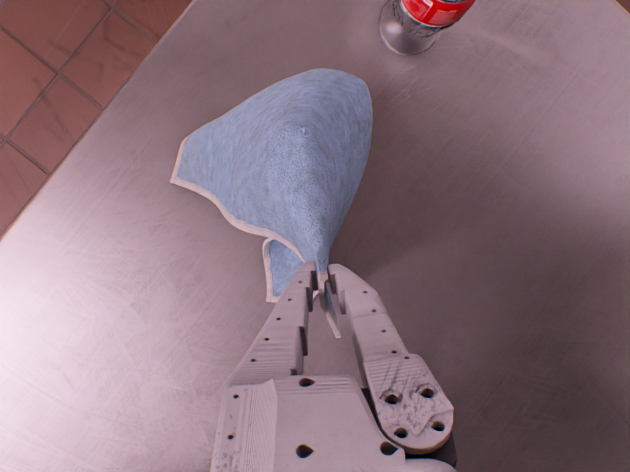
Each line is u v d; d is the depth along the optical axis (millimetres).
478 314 455
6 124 1264
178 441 439
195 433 440
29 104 1266
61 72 1270
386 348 171
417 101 440
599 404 470
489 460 464
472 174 448
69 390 429
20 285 421
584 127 454
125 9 1274
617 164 459
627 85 456
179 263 431
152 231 428
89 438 432
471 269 452
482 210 450
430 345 453
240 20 424
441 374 455
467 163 447
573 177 456
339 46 432
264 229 283
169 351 434
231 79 426
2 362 423
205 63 424
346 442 133
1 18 1249
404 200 444
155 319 432
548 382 464
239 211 296
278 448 133
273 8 426
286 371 164
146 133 423
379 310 185
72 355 428
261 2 425
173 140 425
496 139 448
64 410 429
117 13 1274
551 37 447
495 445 463
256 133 295
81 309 426
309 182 234
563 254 459
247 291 437
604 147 457
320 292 202
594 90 453
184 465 440
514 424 464
